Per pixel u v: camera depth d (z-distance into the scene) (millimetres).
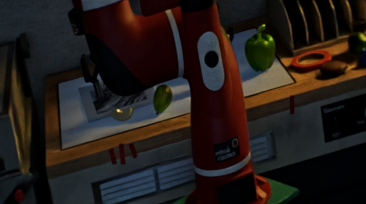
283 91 2610
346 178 2677
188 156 2571
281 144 2602
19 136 2631
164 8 2195
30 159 2629
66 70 3233
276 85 2660
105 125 2683
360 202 2700
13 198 2542
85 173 2543
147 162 2560
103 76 2231
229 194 2234
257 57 2741
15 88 2773
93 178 2549
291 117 2587
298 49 2827
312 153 2620
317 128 2605
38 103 3246
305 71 2699
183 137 2558
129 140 2552
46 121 2812
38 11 3173
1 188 2541
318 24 2845
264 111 2572
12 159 2527
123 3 2210
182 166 2575
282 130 2592
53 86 3070
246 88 2690
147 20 2233
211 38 2176
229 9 3262
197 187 2287
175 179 2576
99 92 2655
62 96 2970
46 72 3225
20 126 2712
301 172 2653
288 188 2304
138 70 2209
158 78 2240
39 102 3246
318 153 2623
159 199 2590
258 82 2709
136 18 2234
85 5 2209
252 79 2739
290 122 2590
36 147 2899
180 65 2237
